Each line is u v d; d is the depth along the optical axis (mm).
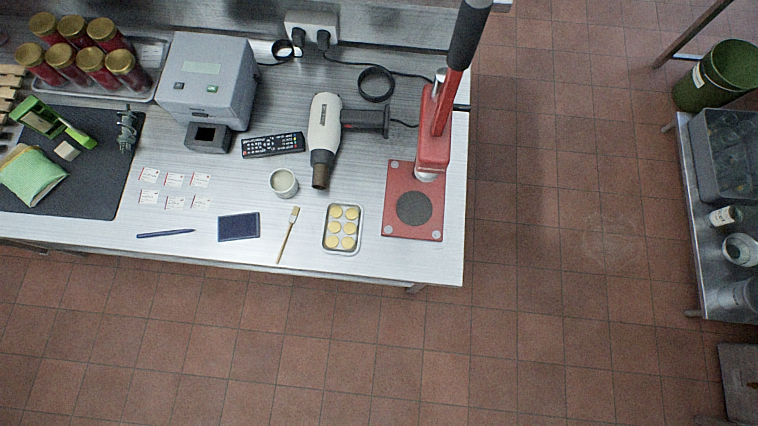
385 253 967
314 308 1771
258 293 1789
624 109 2095
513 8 2294
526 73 2159
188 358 1703
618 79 2152
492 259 1845
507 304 1783
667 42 2229
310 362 1702
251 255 963
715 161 1851
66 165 1027
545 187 1956
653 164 1999
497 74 2155
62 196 1001
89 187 1009
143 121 1070
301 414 1640
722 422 1514
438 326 1751
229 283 1802
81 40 1054
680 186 1963
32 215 989
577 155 2011
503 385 1680
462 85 1115
